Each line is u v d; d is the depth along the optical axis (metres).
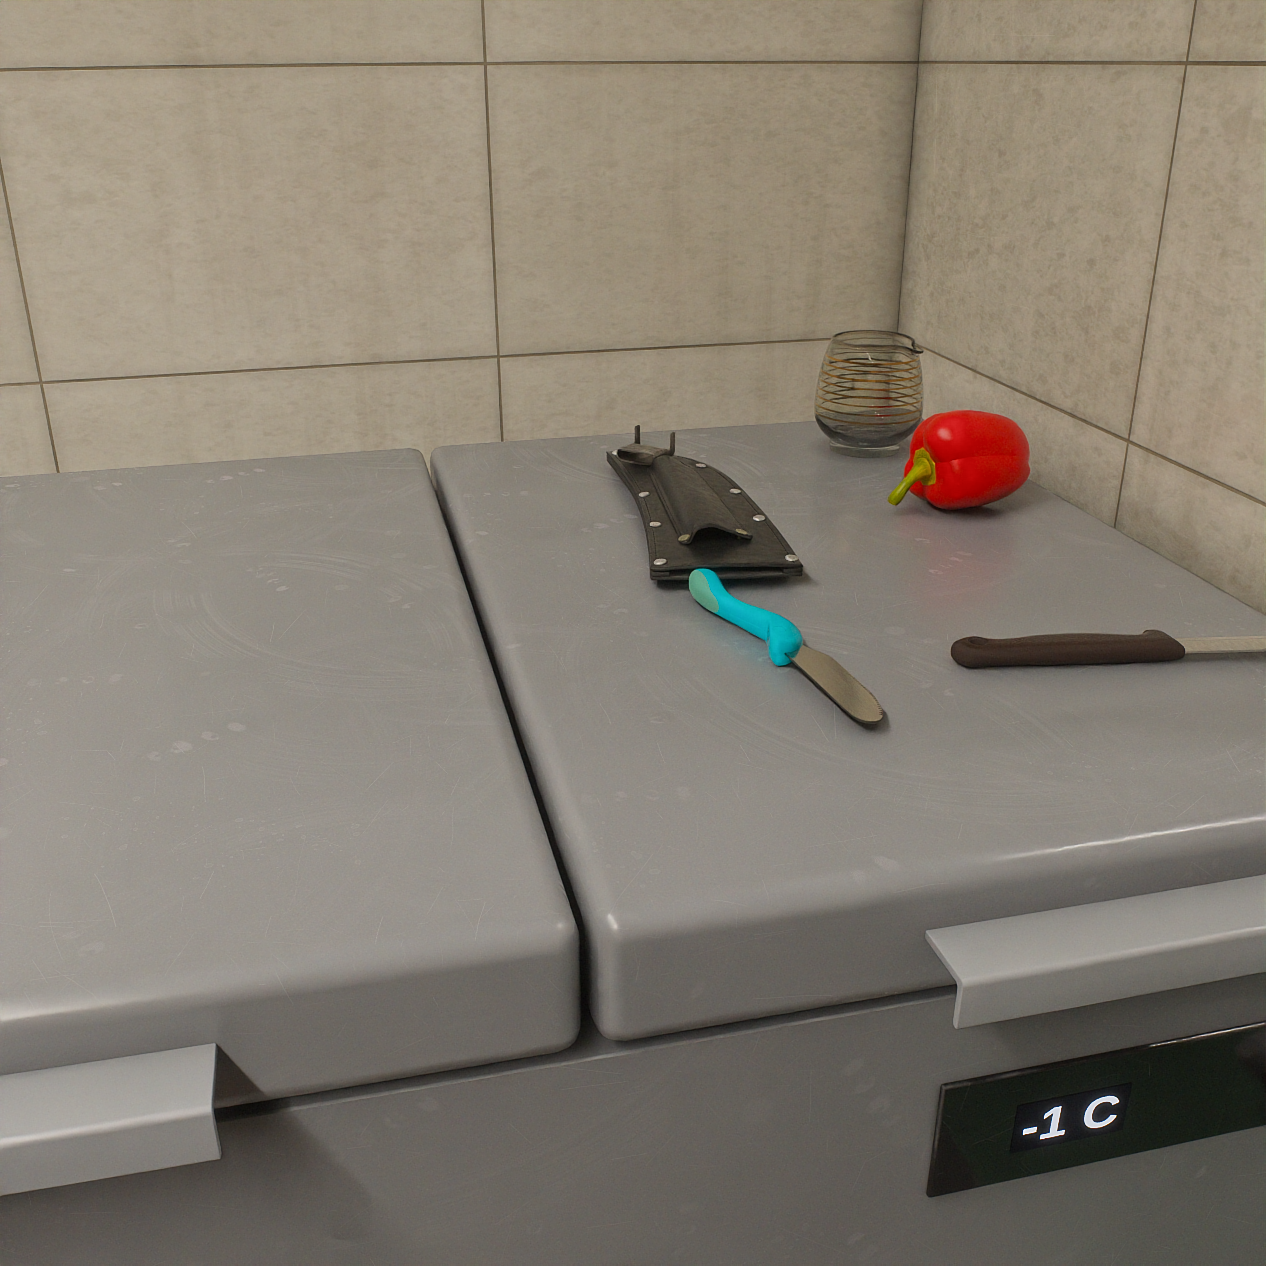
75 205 1.050
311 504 0.949
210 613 0.762
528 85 1.095
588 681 0.676
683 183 1.159
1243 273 0.781
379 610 0.765
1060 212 0.967
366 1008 0.477
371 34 1.051
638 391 1.229
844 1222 0.596
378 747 0.612
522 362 1.191
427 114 1.085
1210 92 0.792
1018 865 0.528
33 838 0.541
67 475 1.020
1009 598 0.778
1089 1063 0.587
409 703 0.654
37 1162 0.429
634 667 0.692
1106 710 0.643
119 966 0.464
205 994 0.459
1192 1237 0.667
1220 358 0.810
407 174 1.101
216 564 0.836
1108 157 0.901
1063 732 0.623
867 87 1.162
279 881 0.512
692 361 1.229
